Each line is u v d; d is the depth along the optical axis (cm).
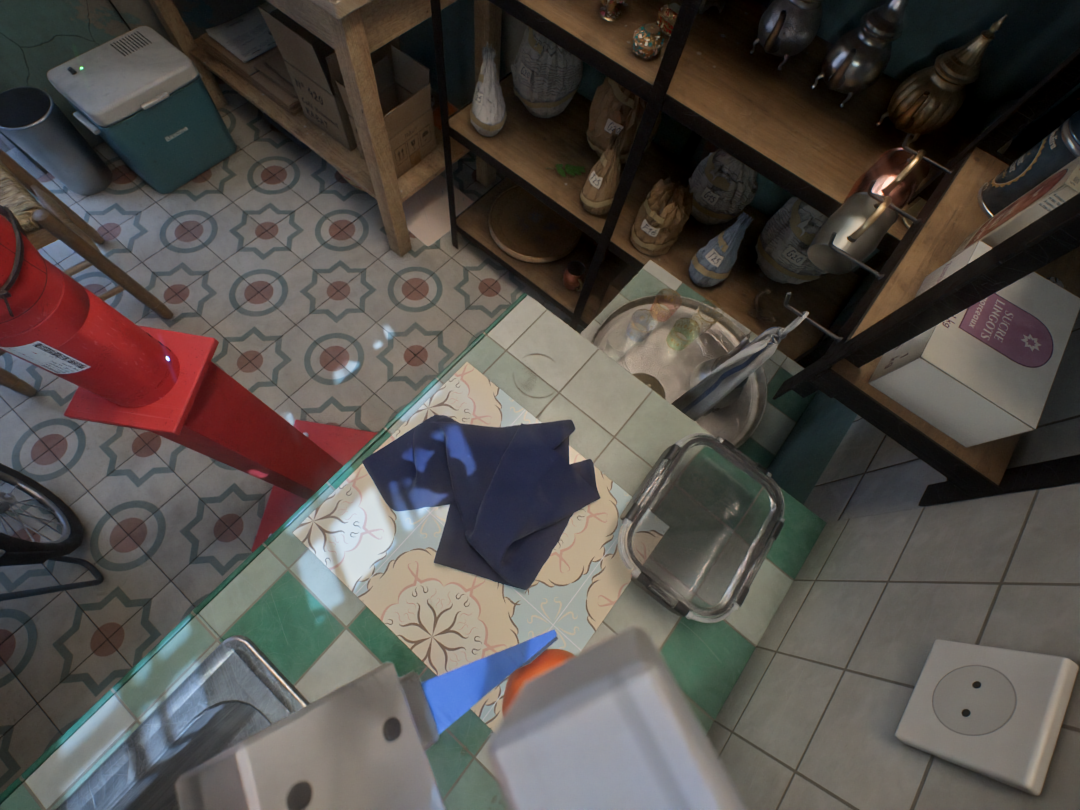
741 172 106.7
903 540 45.5
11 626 121.6
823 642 45.0
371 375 154.0
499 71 147.1
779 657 48.8
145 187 173.0
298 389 150.5
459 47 154.2
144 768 45.3
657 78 80.5
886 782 31.0
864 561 48.2
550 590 53.9
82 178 163.8
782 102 84.1
